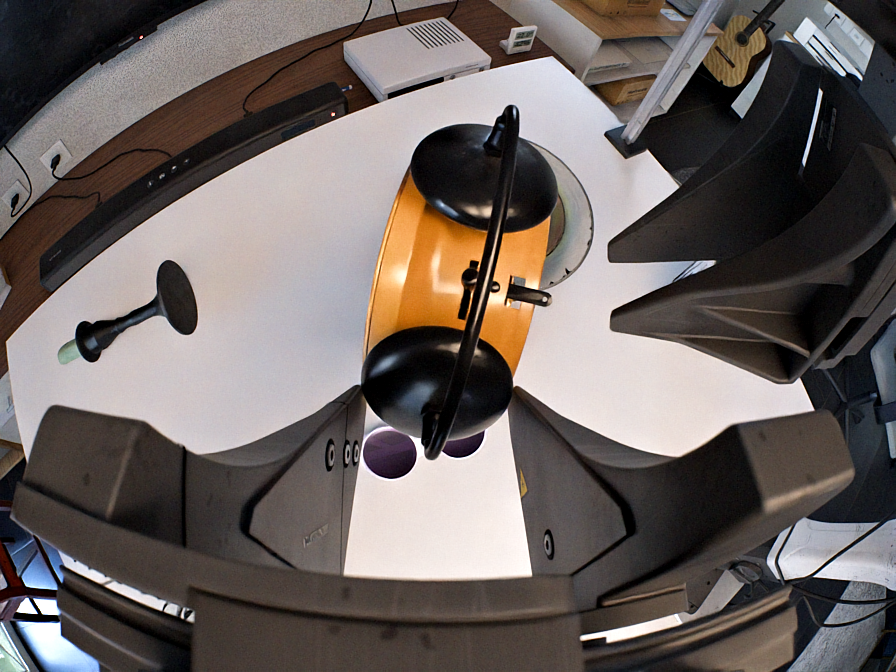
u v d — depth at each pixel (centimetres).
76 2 31.9
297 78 86.2
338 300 51.7
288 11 80.2
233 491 5.3
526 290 14.1
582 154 64.2
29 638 56.6
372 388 13.5
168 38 64.6
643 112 58.5
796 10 122.0
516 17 117.0
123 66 61.6
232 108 81.6
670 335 15.1
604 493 6.6
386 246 13.5
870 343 156.2
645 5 97.6
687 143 170.3
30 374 41.2
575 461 8.1
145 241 50.6
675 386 53.9
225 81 84.4
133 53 60.7
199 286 49.8
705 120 180.3
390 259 13.5
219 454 7.0
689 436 51.9
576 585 7.9
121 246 49.8
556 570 9.0
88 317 45.9
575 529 7.9
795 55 7.6
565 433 9.5
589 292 56.4
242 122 73.3
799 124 9.4
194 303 48.2
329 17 89.4
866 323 8.9
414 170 12.8
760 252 10.2
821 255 7.9
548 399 51.2
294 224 54.1
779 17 137.1
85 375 43.4
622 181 63.6
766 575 33.0
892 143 5.2
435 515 45.5
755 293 11.5
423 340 12.6
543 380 51.8
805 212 11.4
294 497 7.5
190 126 78.9
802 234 8.6
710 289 11.6
